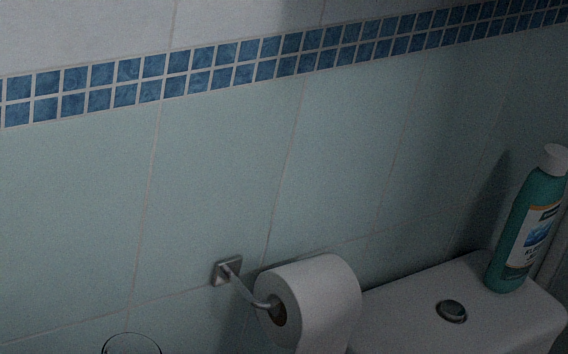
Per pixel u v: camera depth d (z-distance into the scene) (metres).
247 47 0.908
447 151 1.171
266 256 1.097
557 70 1.207
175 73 0.881
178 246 1.011
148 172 0.931
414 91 1.072
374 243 1.197
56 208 0.897
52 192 0.884
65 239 0.924
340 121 1.034
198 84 0.902
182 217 0.989
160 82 0.878
